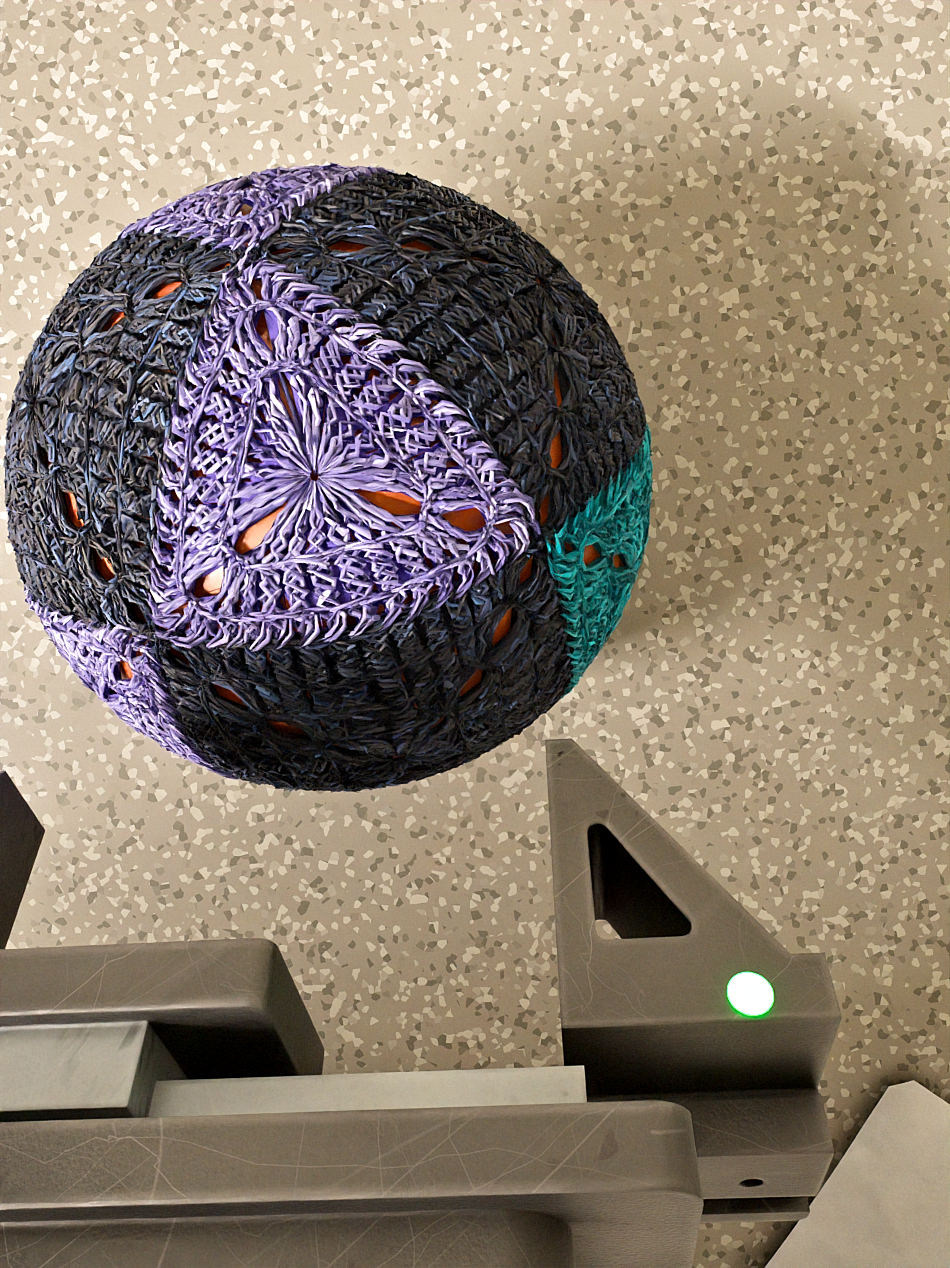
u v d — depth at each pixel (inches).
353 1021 11.32
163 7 10.71
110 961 3.95
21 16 10.72
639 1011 4.62
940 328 10.85
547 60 10.71
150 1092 3.85
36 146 10.80
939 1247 10.95
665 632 11.05
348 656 6.39
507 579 6.54
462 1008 11.30
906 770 11.12
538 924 11.24
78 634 6.90
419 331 6.27
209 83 10.75
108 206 10.83
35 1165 3.42
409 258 6.43
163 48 10.73
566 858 5.29
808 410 10.90
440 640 6.52
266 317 6.16
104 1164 3.40
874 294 10.83
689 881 5.11
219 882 11.24
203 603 6.26
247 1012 3.81
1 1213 3.37
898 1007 11.27
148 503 6.16
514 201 10.80
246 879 11.23
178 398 6.10
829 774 11.13
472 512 6.37
